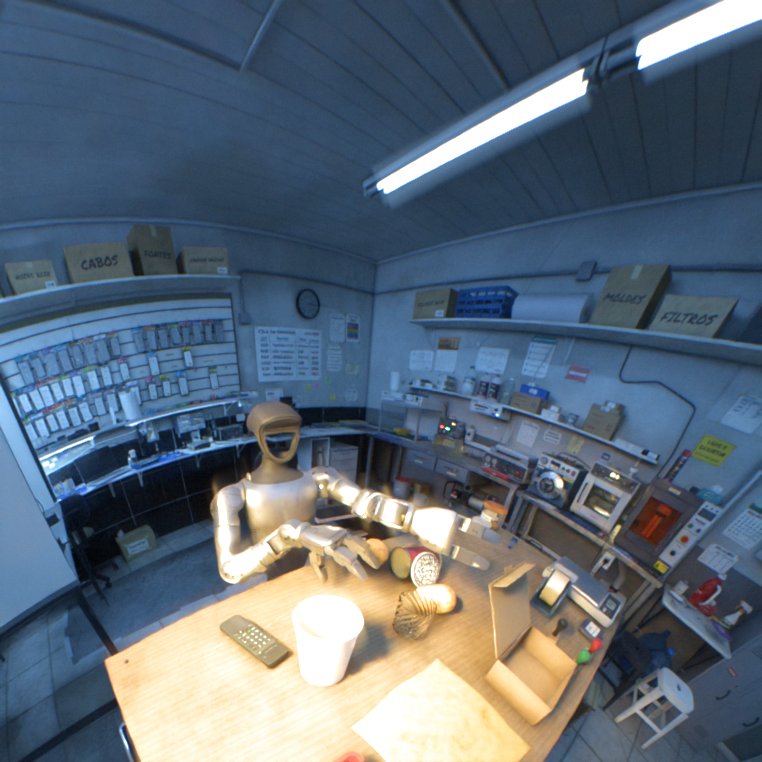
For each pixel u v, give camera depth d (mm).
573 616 679
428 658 603
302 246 1031
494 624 480
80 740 1580
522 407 1310
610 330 594
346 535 564
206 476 2567
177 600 2171
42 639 2108
